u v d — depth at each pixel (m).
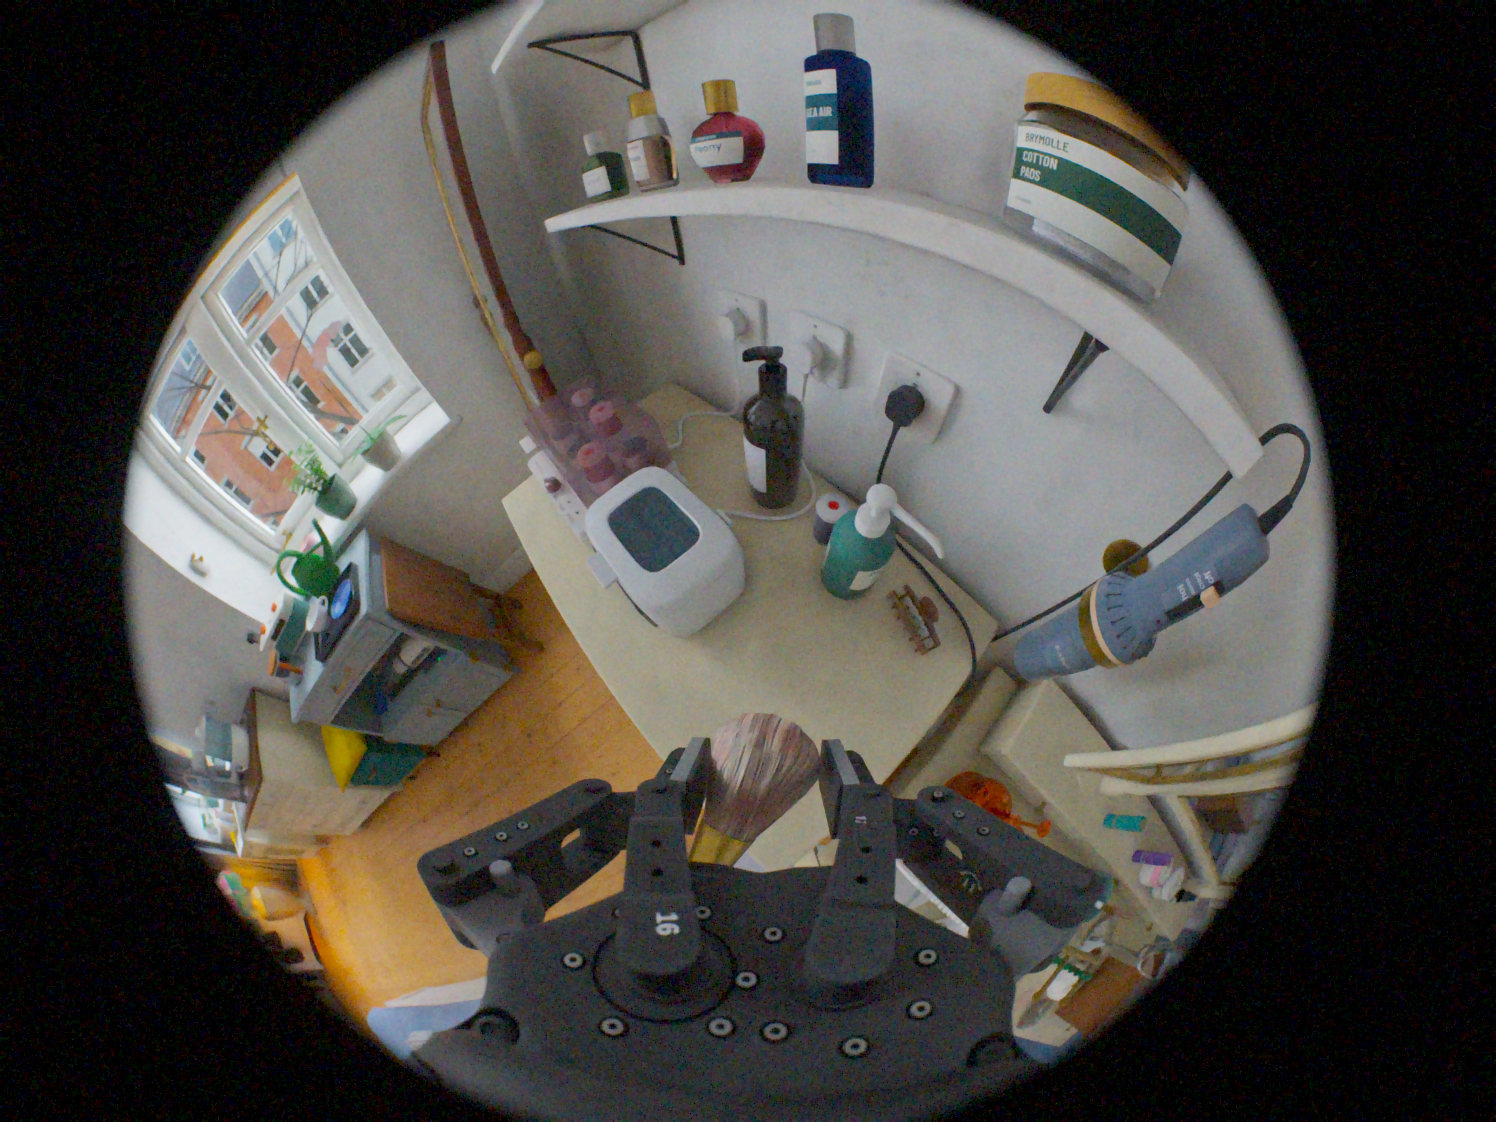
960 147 0.086
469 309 0.614
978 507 0.325
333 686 0.545
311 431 0.572
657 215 0.176
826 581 0.402
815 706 0.359
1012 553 0.317
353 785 0.709
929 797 0.069
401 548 0.824
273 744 0.410
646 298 0.532
